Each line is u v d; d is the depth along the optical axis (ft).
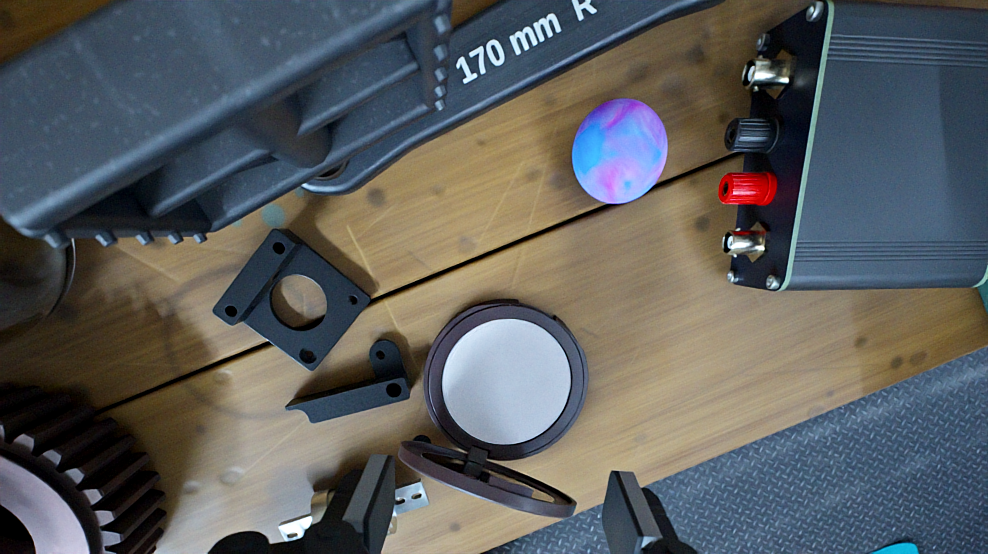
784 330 0.847
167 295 0.699
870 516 4.816
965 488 4.867
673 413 0.868
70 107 0.290
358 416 0.792
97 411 0.789
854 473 4.624
